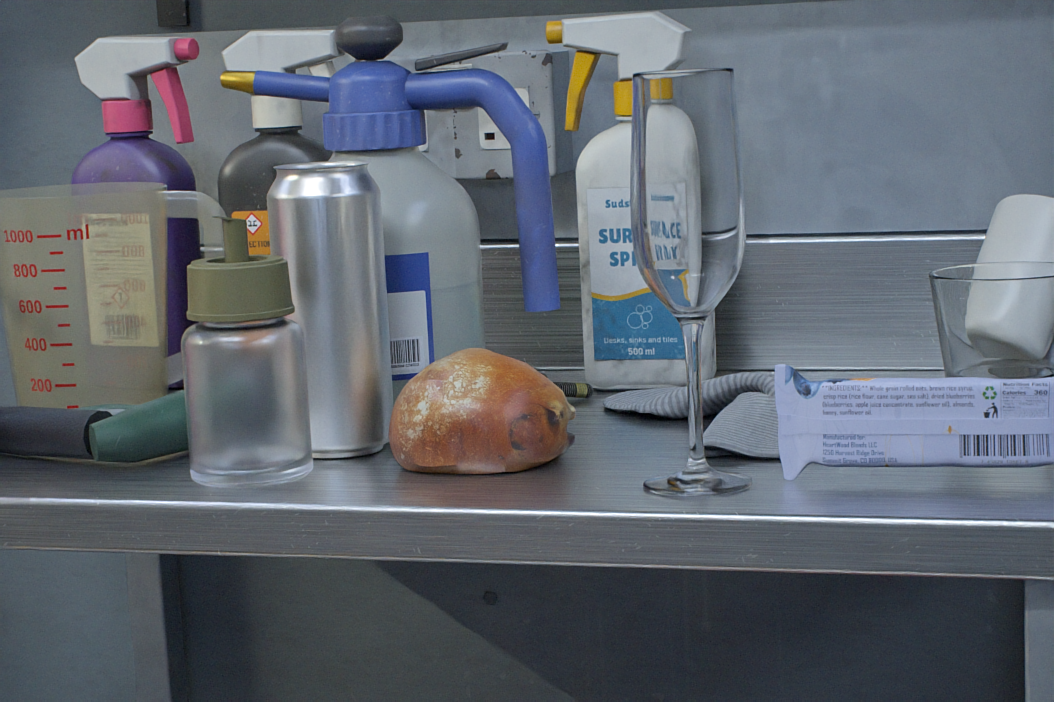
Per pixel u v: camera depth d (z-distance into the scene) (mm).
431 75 1474
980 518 1162
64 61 1797
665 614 1725
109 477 1381
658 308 1568
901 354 1616
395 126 1467
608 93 1662
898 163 1607
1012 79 1573
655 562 1217
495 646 1773
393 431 1351
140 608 1815
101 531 1319
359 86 1465
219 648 1849
